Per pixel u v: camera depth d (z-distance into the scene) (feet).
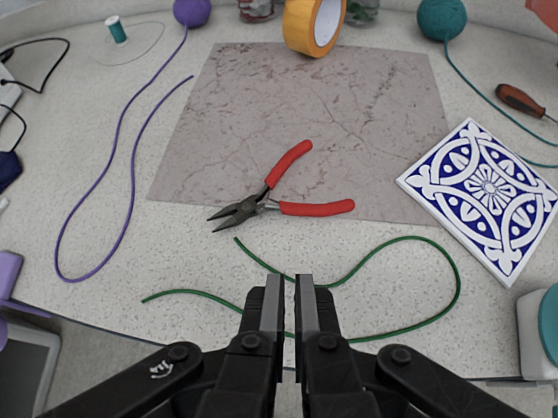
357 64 1.305
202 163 1.081
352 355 0.234
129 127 1.217
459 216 0.887
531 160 1.004
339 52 1.358
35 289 0.888
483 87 1.212
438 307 0.788
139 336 0.805
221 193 1.013
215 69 1.352
